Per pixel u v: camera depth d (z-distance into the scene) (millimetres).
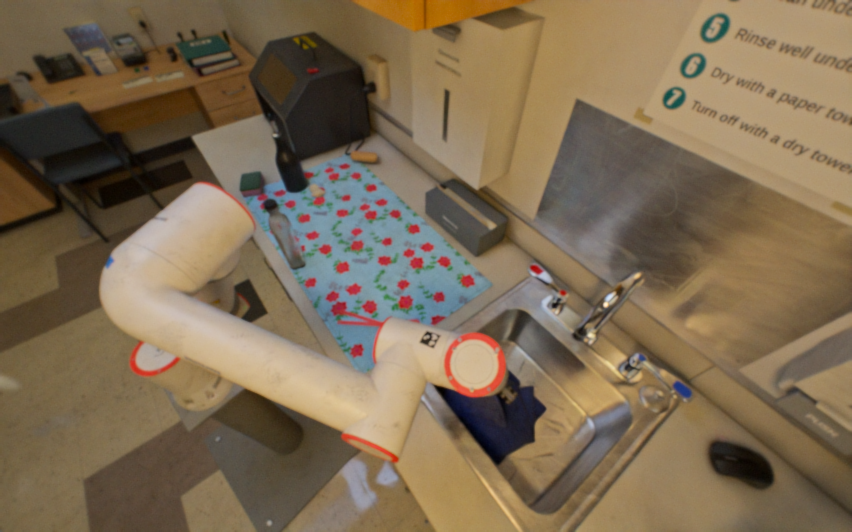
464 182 1061
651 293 738
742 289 589
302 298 885
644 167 622
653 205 642
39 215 2322
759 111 463
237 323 458
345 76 1136
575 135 701
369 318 842
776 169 478
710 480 638
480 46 645
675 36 498
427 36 745
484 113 720
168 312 441
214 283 639
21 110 1757
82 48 2099
